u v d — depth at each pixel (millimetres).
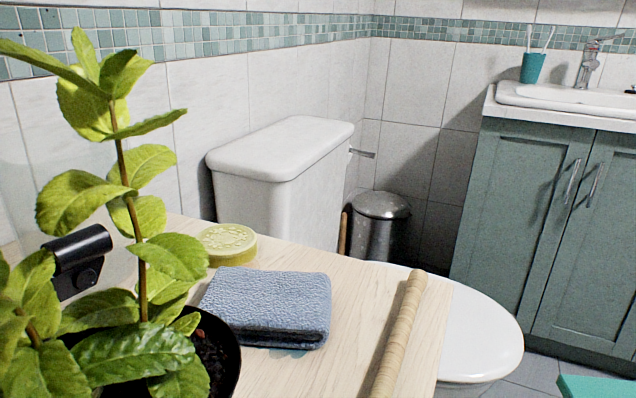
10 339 151
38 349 191
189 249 220
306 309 372
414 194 1901
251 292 394
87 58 197
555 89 1409
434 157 1805
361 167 1951
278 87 1059
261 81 976
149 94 667
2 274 162
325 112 1405
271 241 531
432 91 1710
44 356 185
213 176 820
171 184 756
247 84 924
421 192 1885
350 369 348
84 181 196
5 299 165
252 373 340
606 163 1178
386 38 1703
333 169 1018
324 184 979
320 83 1314
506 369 851
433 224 1921
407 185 1898
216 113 838
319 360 355
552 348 1503
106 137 190
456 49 1622
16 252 481
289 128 991
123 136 203
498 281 1436
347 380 338
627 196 1195
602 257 1281
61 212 186
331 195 1053
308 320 360
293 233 861
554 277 1351
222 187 816
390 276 473
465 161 1763
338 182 1084
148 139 683
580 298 1352
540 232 1323
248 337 366
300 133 956
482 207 1362
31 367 181
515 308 1449
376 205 1698
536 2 1473
